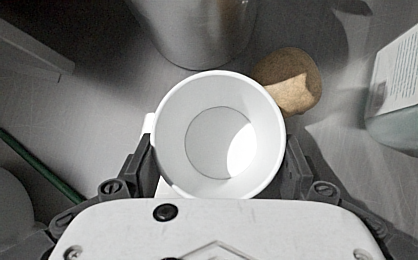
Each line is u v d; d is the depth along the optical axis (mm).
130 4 153
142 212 93
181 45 182
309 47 232
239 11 159
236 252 81
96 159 229
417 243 211
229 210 94
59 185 221
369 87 226
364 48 230
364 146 221
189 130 222
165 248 81
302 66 191
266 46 234
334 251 81
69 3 246
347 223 90
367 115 211
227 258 78
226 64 233
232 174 216
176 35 168
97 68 238
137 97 233
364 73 228
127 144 229
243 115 221
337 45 231
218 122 222
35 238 110
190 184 171
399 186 217
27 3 248
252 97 173
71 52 240
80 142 231
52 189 228
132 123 231
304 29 234
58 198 227
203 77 158
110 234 86
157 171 168
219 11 146
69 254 82
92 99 235
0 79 241
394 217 214
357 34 232
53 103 236
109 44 240
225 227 87
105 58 238
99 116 233
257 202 97
